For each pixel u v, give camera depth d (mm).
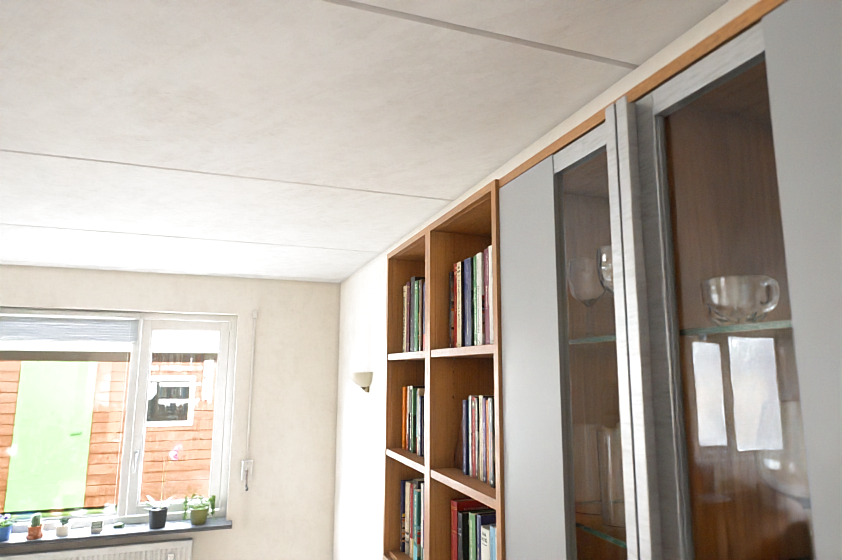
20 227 3046
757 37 610
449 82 1501
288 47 1342
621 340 742
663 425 706
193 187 2370
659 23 1244
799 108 558
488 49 1347
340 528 4361
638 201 765
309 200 2545
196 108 1656
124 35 1296
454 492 1450
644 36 1293
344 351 4604
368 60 1397
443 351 1399
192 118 1722
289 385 4655
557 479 913
